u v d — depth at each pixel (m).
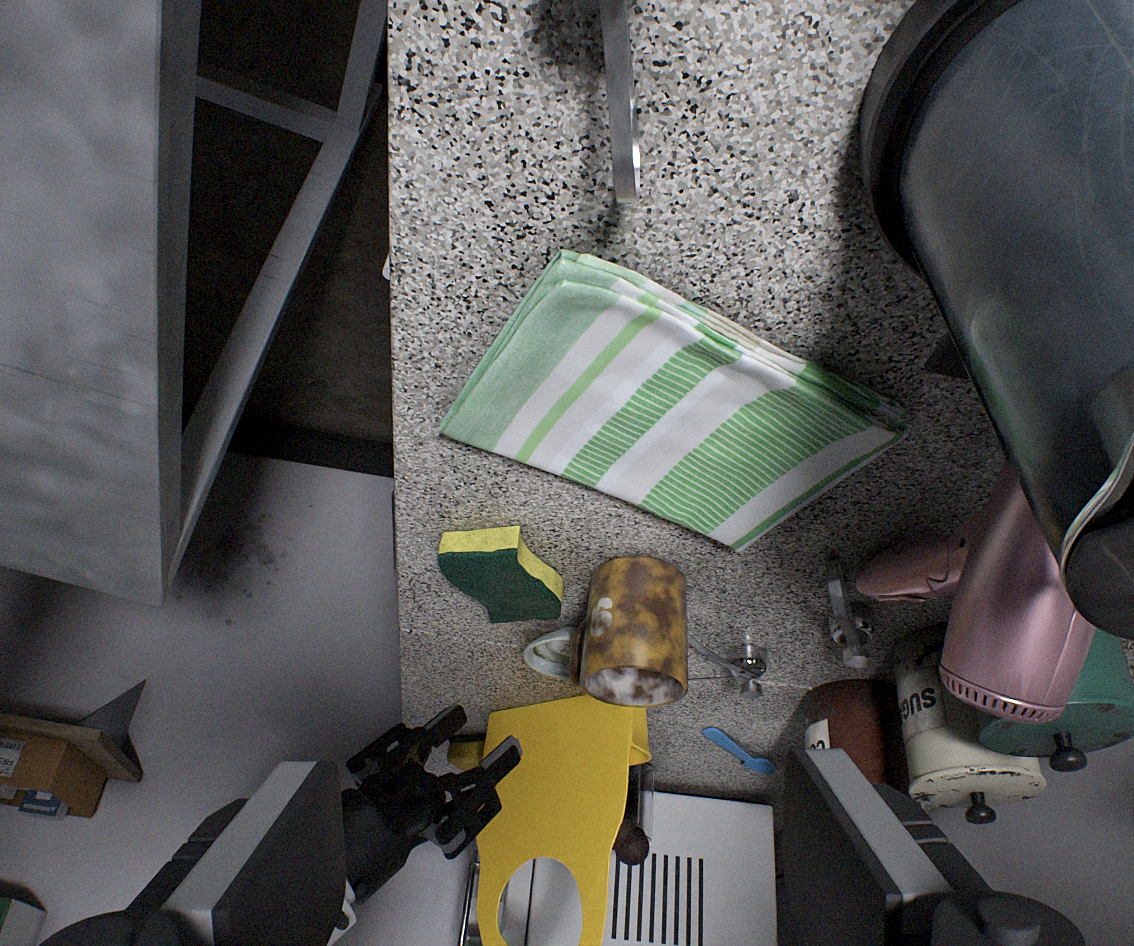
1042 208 0.237
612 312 0.432
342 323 1.731
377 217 1.504
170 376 0.520
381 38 1.026
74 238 0.397
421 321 0.466
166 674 1.635
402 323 0.468
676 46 0.329
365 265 1.598
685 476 0.543
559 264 0.398
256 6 1.200
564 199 0.393
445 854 0.604
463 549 0.628
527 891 1.023
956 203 0.277
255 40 1.244
